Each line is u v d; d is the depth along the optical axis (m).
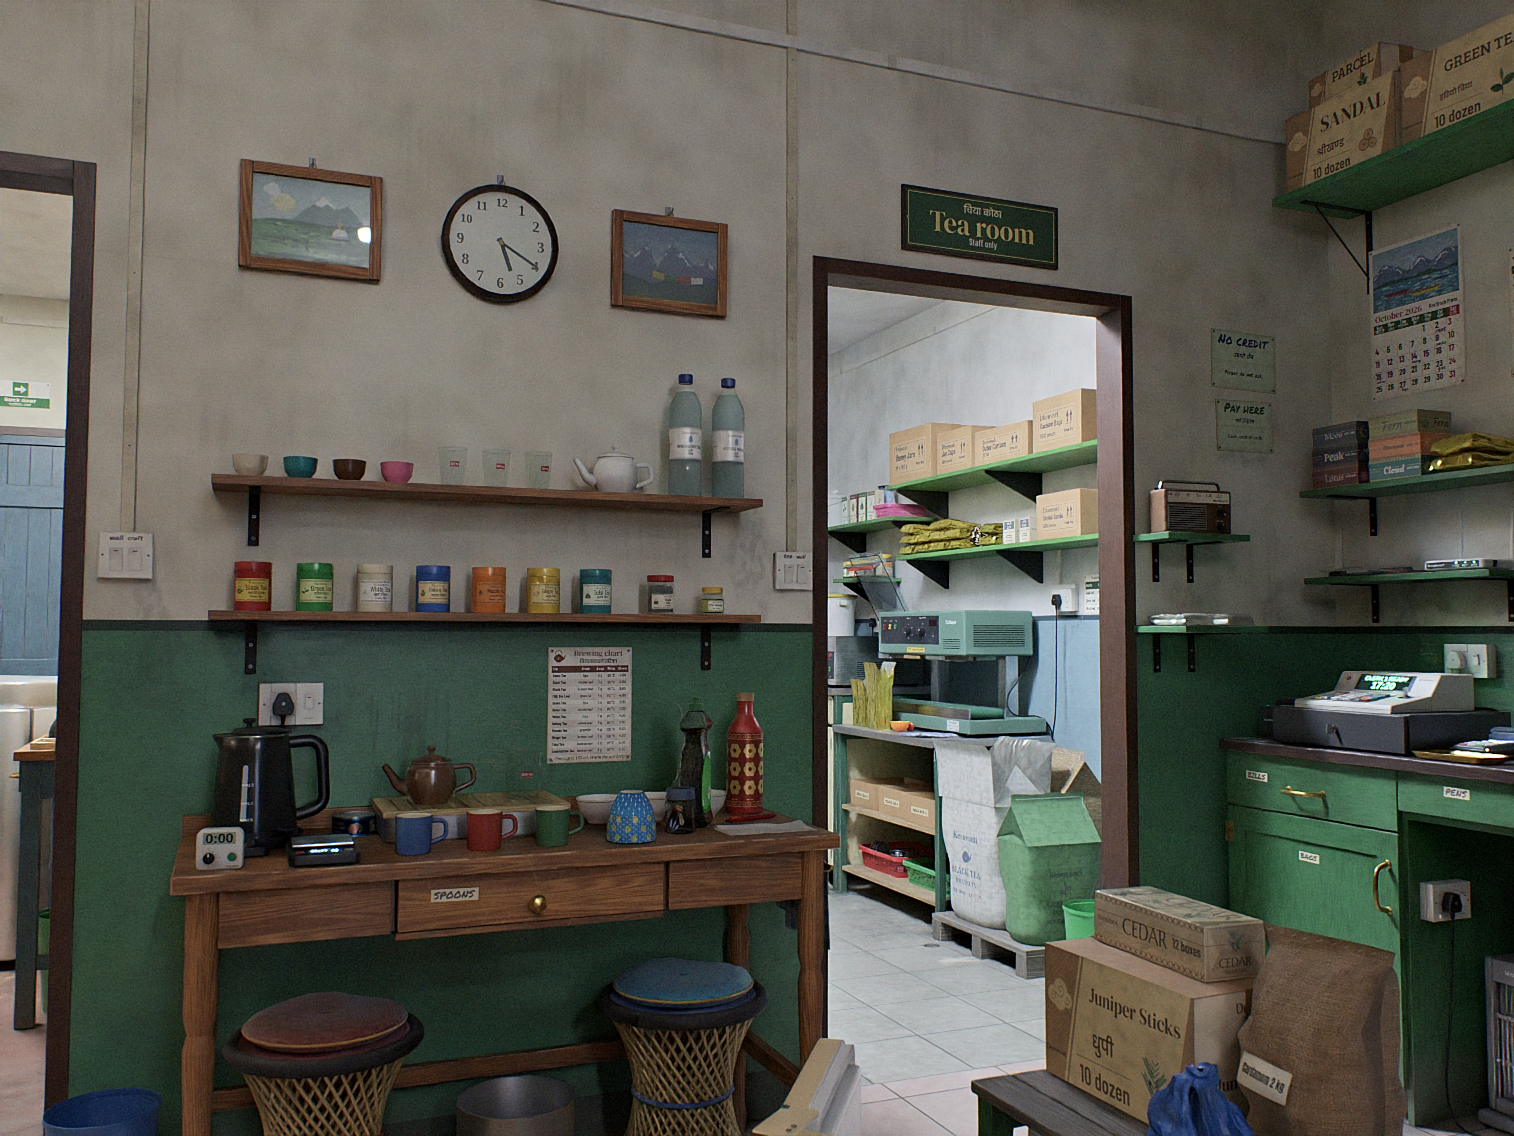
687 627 2.960
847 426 6.792
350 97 2.723
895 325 6.316
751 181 3.078
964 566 5.663
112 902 2.476
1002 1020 3.728
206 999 2.110
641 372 2.946
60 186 2.546
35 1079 3.217
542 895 2.318
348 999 2.434
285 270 2.635
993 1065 3.339
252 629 2.590
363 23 2.742
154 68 2.577
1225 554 3.589
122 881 2.484
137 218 2.541
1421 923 2.968
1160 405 3.525
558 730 2.825
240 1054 2.230
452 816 2.464
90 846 2.466
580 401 2.887
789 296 3.089
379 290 2.727
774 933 3.006
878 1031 3.622
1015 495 5.302
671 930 2.909
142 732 2.510
